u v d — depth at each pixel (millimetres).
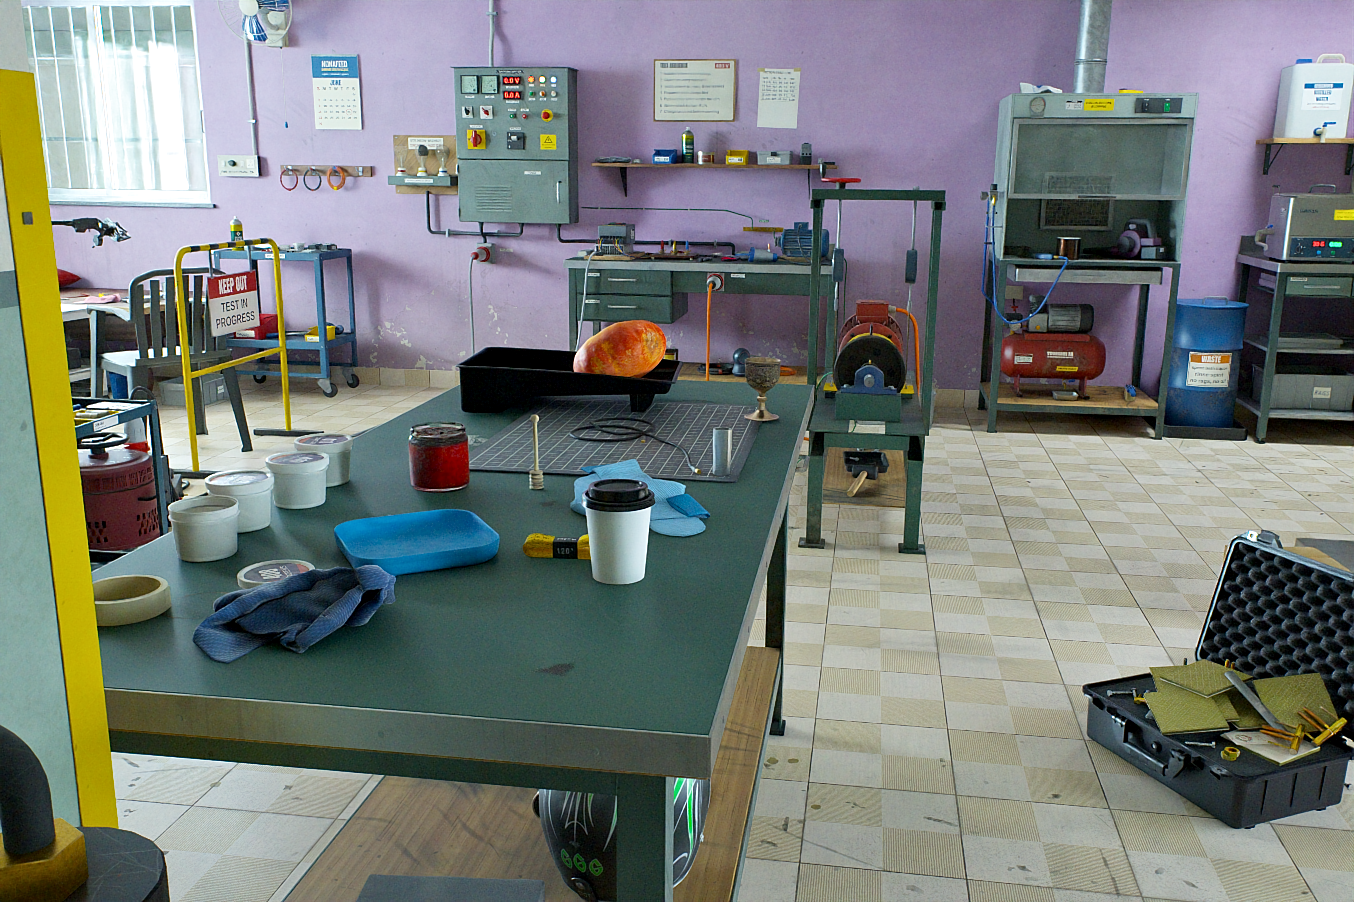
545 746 1023
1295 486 4970
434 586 1345
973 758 2641
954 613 3503
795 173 6396
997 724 2805
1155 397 6370
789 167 6199
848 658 3172
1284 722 2484
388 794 2082
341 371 7047
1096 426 6098
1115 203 6073
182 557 1422
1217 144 6048
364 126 6697
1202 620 3473
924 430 3976
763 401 2242
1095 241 6129
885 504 4099
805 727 2778
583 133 6519
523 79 6300
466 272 6800
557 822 1742
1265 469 5249
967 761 2628
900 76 6203
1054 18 6030
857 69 6228
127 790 2474
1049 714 2860
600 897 1770
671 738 1004
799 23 6219
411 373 6983
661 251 6210
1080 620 3460
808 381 4191
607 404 2369
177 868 2203
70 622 917
